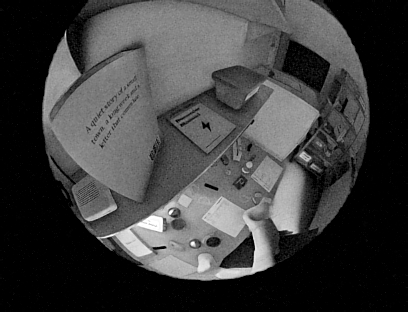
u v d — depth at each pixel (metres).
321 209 0.602
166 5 0.211
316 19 0.578
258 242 0.131
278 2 0.163
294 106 0.677
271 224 0.177
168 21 0.253
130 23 0.179
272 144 0.953
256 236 0.158
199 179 0.781
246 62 0.772
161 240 0.384
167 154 0.315
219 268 0.127
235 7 0.259
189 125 0.389
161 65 0.328
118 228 0.115
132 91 0.167
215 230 0.493
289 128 0.772
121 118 0.147
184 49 0.358
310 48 0.983
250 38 0.567
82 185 0.135
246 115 0.468
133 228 0.394
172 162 0.298
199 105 0.472
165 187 0.243
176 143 0.346
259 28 0.493
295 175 1.442
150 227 0.395
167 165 0.289
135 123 0.188
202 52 0.426
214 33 0.410
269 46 1.026
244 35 0.572
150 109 0.243
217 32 0.417
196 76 0.476
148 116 0.237
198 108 0.458
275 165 0.873
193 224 0.522
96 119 0.095
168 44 0.303
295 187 1.273
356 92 0.384
